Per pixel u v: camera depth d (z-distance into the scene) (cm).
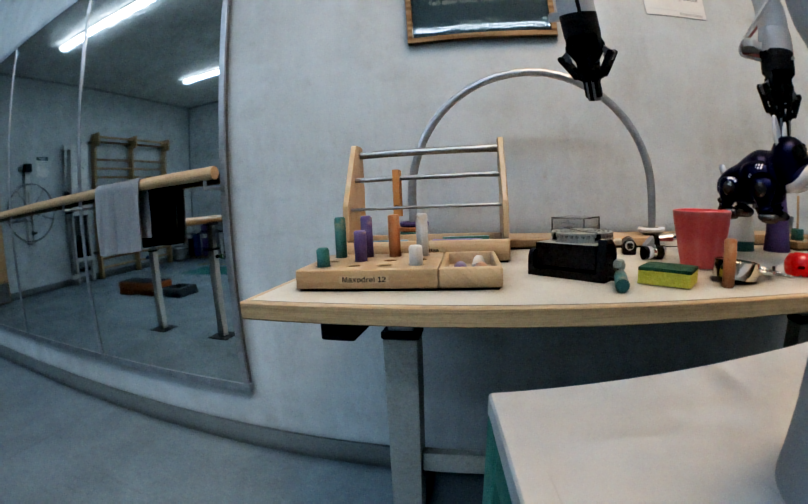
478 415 116.3
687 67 86.9
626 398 21.2
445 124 106.9
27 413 135.1
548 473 15.8
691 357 97.6
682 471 13.6
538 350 109.2
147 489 103.8
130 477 108.2
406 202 112.6
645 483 13.6
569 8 60.5
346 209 79.6
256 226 125.3
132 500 96.7
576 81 85.1
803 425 9.6
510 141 103.4
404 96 108.4
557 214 103.1
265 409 135.4
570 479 15.1
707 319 37.7
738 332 92.6
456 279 52.7
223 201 124.7
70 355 167.3
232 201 126.3
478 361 113.9
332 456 130.0
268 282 127.0
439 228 111.4
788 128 50.1
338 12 109.1
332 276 55.6
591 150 98.3
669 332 98.8
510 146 103.6
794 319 66.9
